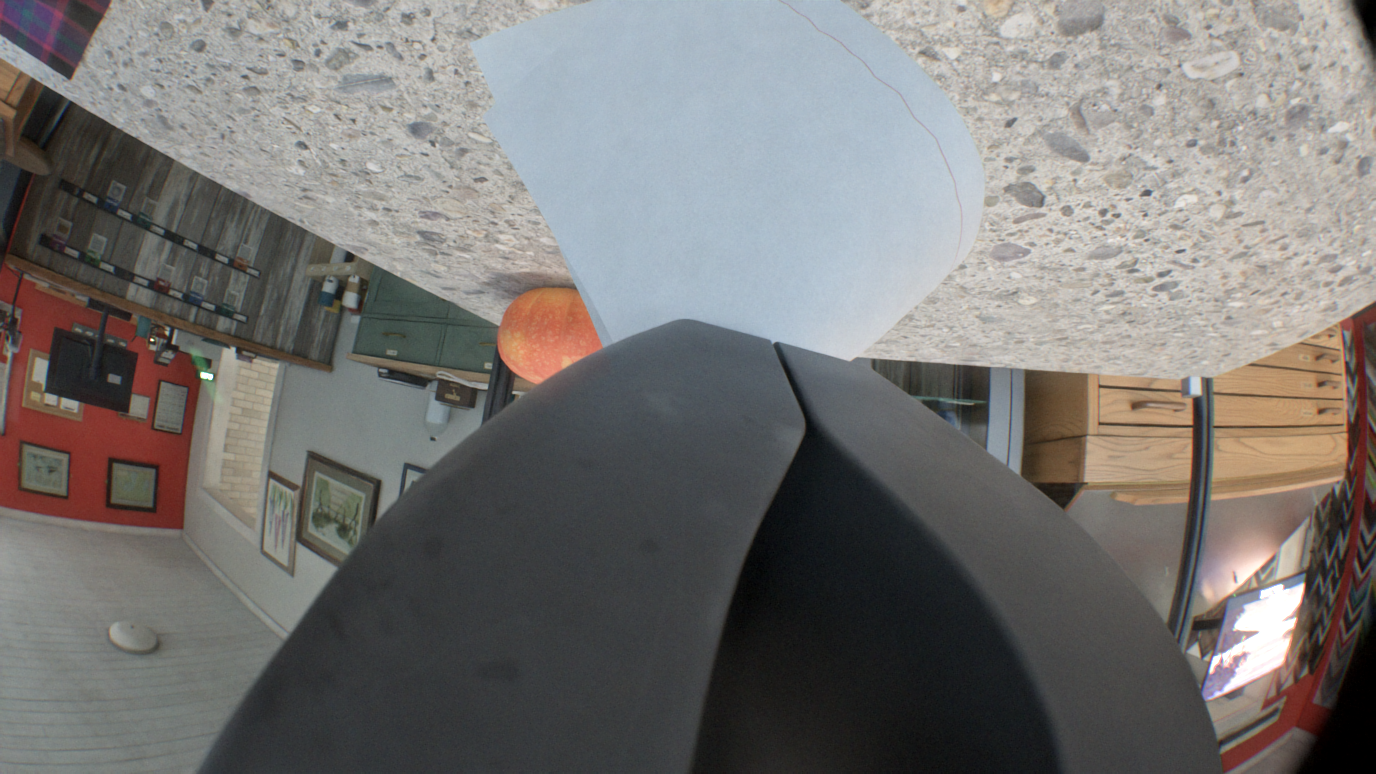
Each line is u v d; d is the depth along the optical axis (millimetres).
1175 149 116
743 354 55
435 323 1851
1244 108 68
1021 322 370
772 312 72
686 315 80
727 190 80
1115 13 83
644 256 87
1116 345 356
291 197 368
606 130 97
